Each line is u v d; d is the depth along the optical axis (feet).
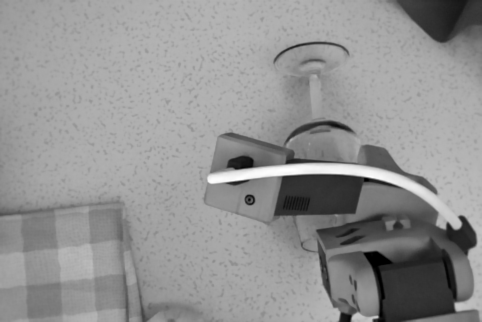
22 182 2.937
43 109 2.999
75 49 3.051
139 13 3.082
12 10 3.086
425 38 3.057
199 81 3.021
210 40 3.057
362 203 2.122
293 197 2.021
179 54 3.045
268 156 1.989
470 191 2.926
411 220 2.083
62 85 3.019
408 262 1.901
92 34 3.064
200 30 3.066
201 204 2.918
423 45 3.050
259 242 2.887
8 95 3.011
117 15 3.081
